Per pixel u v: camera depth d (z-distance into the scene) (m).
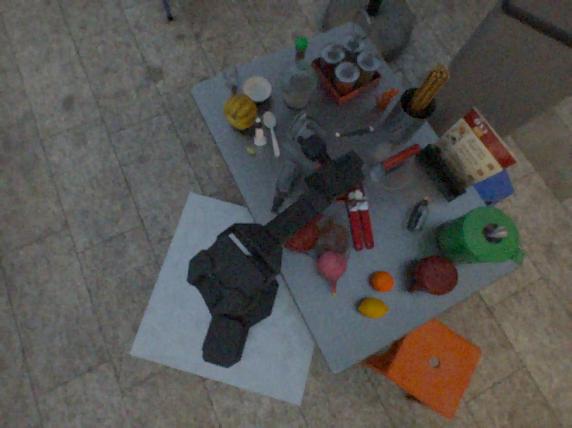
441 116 1.330
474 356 0.914
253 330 0.799
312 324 0.717
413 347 0.917
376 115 0.869
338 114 0.866
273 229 0.456
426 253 0.769
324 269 0.689
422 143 0.850
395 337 0.715
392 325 0.721
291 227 0.468
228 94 0.873
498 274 0.760
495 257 0.652
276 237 0.451
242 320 0.796
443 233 0.755
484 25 1.003
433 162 0.822
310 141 0.655
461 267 0.762
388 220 0.789
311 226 0.713
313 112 0.866
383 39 1.452
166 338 0.788
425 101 0.717
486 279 0.756
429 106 0.763
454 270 0.675
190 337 0.790
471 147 0.689
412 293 0.742
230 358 0.731
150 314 0.802
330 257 0.691
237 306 0.388
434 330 0.932
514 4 0.852
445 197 0.810
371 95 0.886
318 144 0.649
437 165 0.813
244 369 0.774
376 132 0.855
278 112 0.862
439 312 0.733
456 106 1.242
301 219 0.482
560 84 0.948
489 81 1.074
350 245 0.769
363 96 0.884
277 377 0.772
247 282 0.400
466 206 0.805
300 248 0.710
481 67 1.051
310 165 0.823
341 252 0.763
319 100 0.877
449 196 0.805
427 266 0.688
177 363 0.773
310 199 0.503
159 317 0.801
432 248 0.773
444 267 0.677
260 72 0.896
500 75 1.035
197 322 0.800
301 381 0.771
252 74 0.893
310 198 0.505
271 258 0.425
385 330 0.718
